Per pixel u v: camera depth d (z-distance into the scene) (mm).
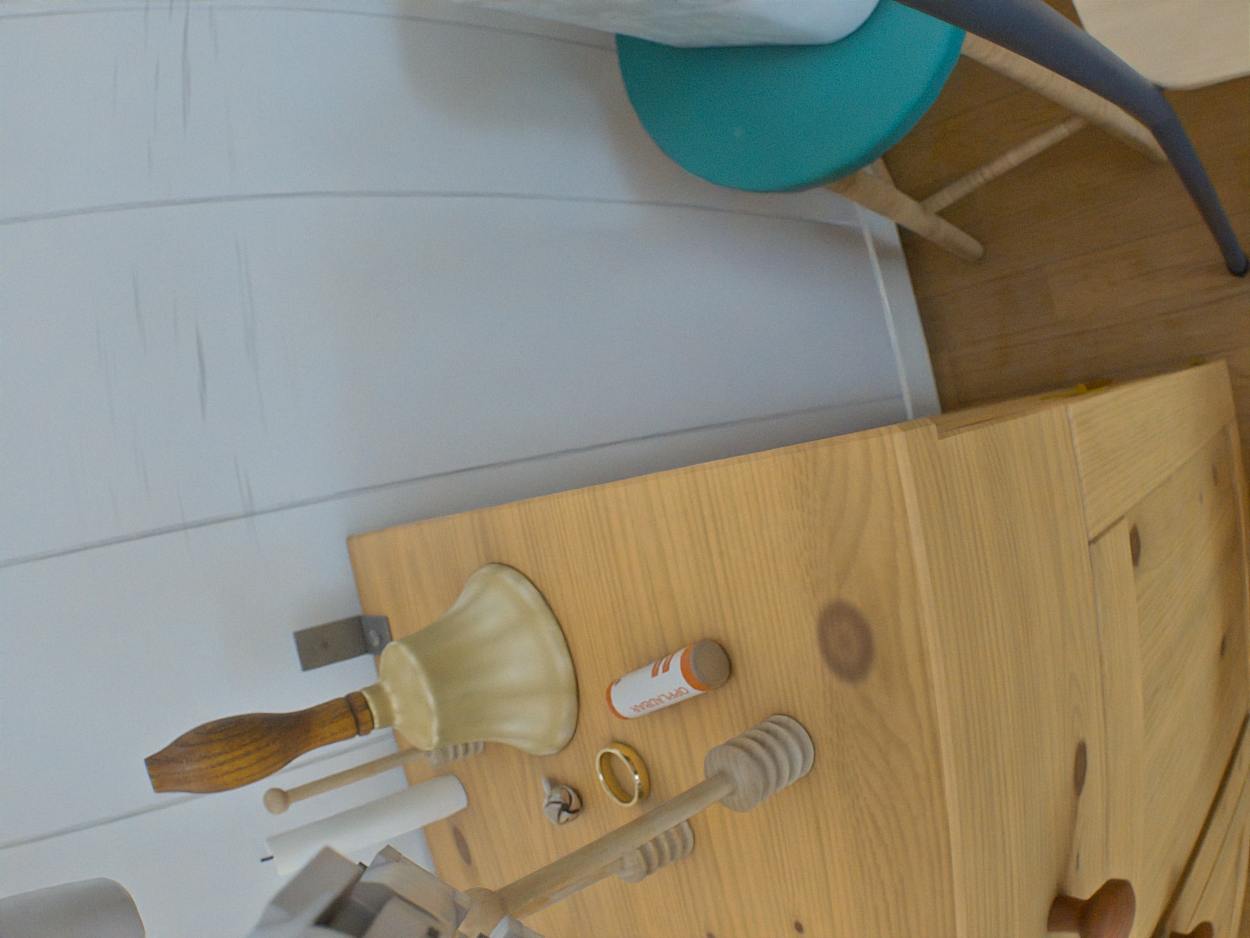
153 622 399
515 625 305
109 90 396
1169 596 382
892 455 187
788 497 214
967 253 832
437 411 535
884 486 190
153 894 367
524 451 575
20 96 354
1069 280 783
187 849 387
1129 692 304
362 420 500
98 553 383
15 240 358
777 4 400
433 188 550
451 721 289
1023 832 226
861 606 201
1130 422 338
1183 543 415
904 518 188
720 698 246
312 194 491
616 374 637
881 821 205
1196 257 664
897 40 427
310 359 481
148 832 374
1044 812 237
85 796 354
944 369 925
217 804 405
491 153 585
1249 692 578
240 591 436
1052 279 798
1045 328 816
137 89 409
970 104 821
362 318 507
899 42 427
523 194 601
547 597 308
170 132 425
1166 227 683
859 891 214
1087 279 766
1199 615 437
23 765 332
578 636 297
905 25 420
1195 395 468
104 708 372
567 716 304
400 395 519
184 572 416
